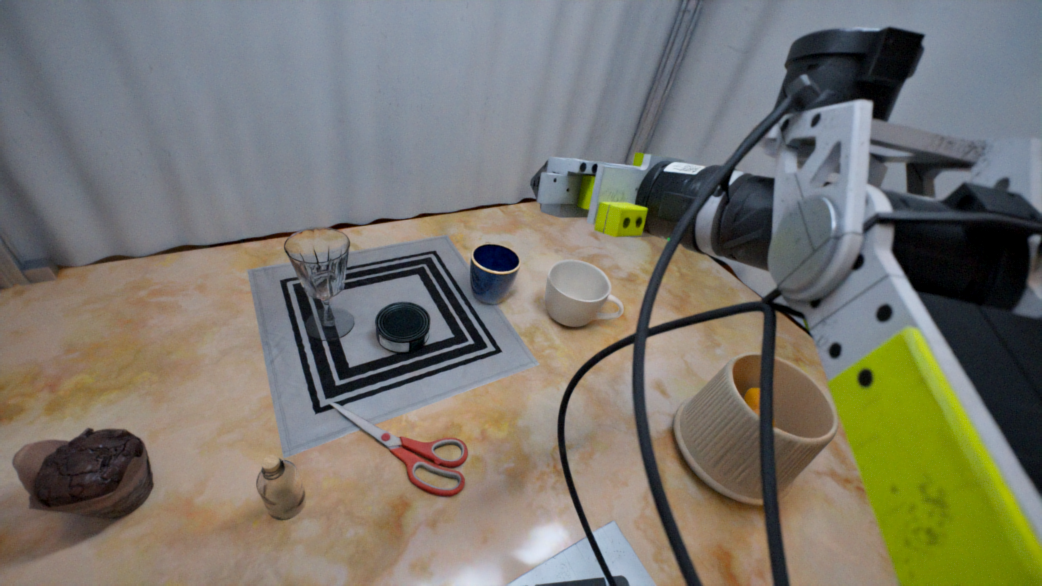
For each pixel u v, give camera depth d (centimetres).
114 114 61.4
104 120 61.0
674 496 57.7
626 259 97.8
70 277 68.3
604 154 114.3
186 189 71.5
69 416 52.6
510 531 51.1
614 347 26.8
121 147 64.0
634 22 93.2
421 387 63.7
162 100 62.7
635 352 19.3
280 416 56.9
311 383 61.3
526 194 110.8
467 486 54.2
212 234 78.3
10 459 48.1
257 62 65.5
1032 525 9.8
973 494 10.6
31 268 65.0
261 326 67.2
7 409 52.0
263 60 65.7
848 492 62.4
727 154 96.2
